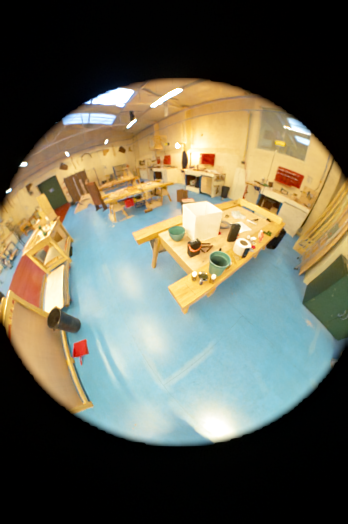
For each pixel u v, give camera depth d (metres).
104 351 0.979
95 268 1.807
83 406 0.404
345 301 0.536
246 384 0.715
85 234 2.626
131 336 1.123
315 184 1.432
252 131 1.799
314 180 1.399
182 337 1.122
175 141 4.314
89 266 1.844
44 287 1.360
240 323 1.173
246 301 1.348
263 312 1.222
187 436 0.367
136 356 0.979
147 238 1.275
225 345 1.031
